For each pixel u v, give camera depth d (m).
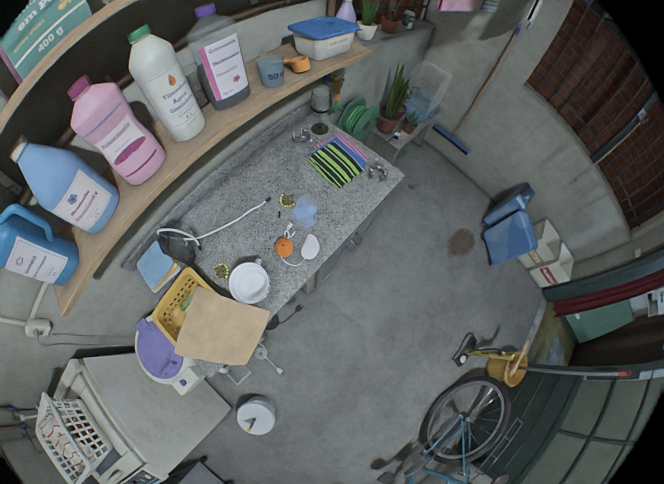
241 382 1.375
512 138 1.219
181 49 0.350
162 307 0.618
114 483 0.332
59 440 0.254
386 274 1.606
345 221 0.789
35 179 0.158
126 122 0.254
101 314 0.687
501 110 1.133
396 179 0.844
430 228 1.713
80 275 0.312
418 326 1.496
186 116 0.345
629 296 0.508
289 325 1.501
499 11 0.531
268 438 1.250
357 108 1.107
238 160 0.824
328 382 1.389
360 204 0.809
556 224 1.287
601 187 0.697
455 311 1.522
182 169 0.390
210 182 0.787
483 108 1.248
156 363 0.813
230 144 0.752
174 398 0.924
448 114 1.548
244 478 1.117
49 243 0.236
